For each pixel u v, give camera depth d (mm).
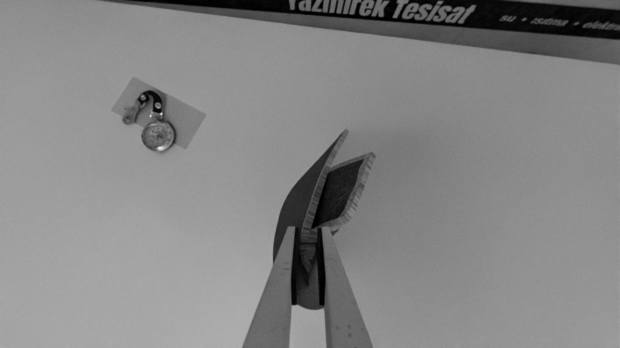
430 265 428
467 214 443
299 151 442
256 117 446
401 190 442
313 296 223
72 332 389
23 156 418
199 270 409
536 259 439
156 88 443
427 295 422
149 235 412
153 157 428
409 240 432
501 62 483
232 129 441
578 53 681
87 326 391
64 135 425
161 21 459
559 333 425
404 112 461
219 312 403
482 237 439
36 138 422
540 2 530
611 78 491
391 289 420
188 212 420
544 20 573
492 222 443
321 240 113
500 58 484
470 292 426
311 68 462
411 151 452
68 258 402
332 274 92
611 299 436
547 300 431
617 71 493
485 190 450
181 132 435
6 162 415
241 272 412
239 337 400
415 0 536
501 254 437
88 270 401
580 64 491
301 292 160
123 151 427
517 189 453
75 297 395
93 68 442
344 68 466
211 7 583
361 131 452
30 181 413
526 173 458
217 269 411
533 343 421
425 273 426
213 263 412
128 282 402
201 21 463
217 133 439
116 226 411
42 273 397
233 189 428
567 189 458
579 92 483
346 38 473
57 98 433
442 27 611
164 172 426
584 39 629
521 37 632
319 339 405
